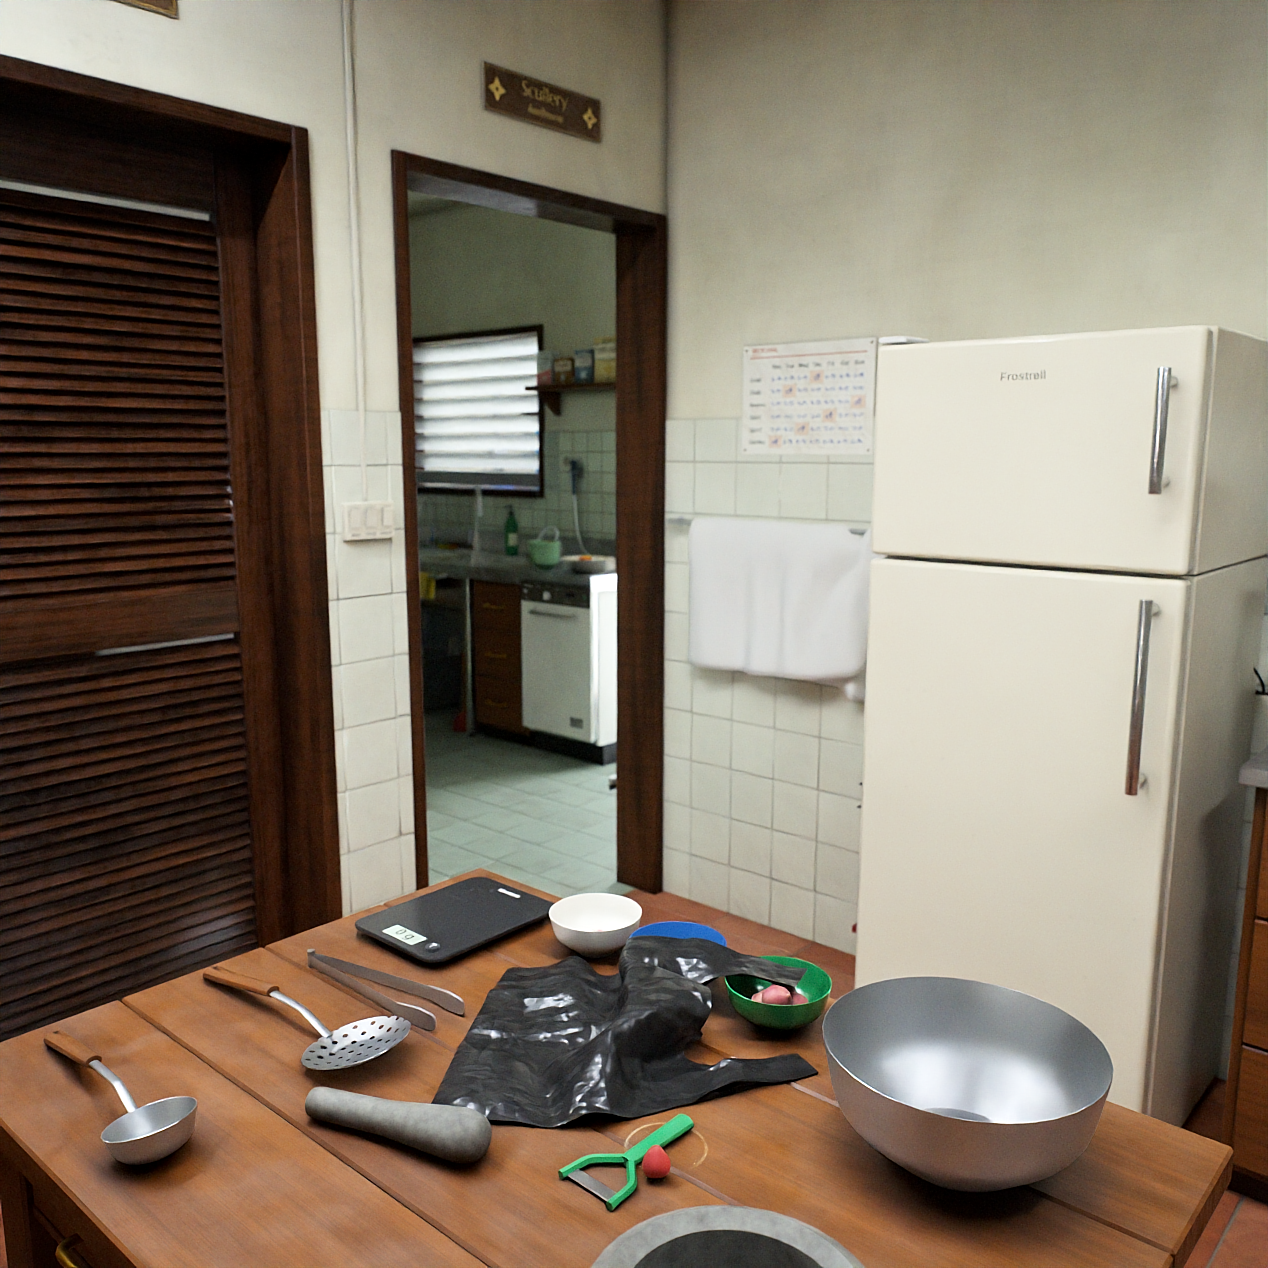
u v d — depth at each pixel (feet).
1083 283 8.294
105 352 7.537
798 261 9.865
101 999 8.025
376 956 4.495
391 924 4.657
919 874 7.490
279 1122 3.388
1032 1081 3.365
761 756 10.788
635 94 10.253
